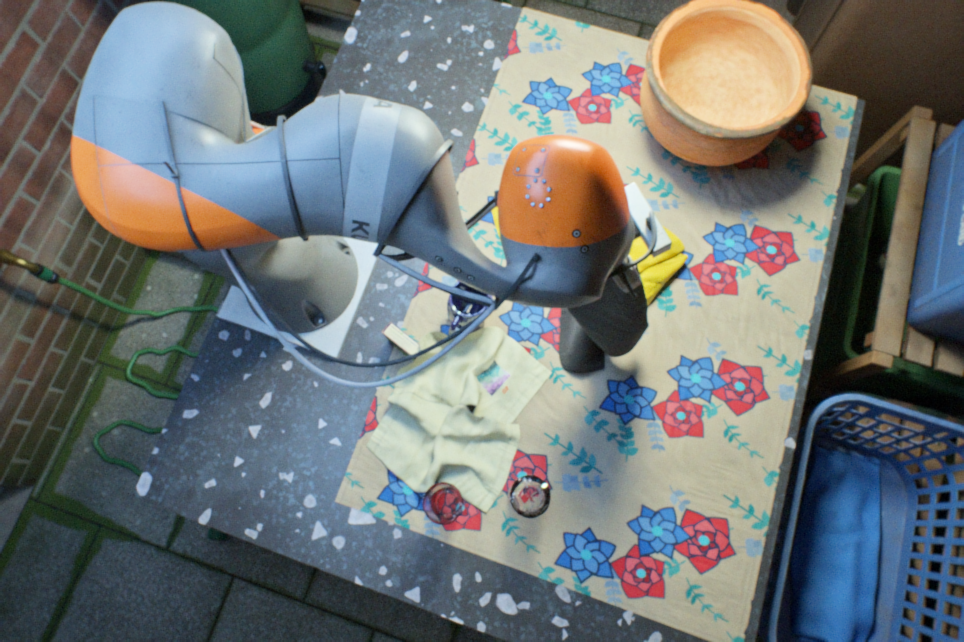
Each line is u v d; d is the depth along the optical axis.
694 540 1.225
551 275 0.615
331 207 0.588
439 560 1.228
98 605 1.955
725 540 1.224
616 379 1.313
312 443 1.294
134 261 2.198
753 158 1.440
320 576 1.961
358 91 1.514
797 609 1.497
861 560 1.501
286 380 1.330
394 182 0.579
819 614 1.479
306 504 1.262
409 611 1.928
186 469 1.286
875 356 1.498
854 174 1.959
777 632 1.495
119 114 0.547
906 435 1.453
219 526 1.255
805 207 1.405
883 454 1.576
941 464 1.462
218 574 1.970
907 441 1.473
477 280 0.629
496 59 1.529
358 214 0.594
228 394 1.325
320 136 0.574
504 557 1.225
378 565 1.228
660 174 1.435
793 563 1.531
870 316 2.062
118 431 2.098
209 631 1.927
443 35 1.551
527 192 0.599
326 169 0.572
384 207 0.588
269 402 1.319
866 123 1.954
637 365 1.319
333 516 1.255
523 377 1.314
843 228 2.009
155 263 2.255
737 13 1.303
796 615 1.494
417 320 1.357
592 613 1.196
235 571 1.972
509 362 1.319
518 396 1.305
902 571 1.507
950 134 1.564
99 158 0.553
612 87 1.499
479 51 1.536
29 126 1.644
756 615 1.188
